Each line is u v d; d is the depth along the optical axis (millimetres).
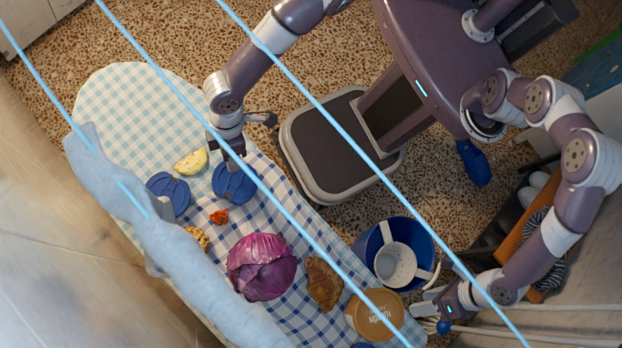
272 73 2180
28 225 472
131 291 826
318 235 1174
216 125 912
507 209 2143
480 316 2125
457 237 2223
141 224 441
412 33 1029
